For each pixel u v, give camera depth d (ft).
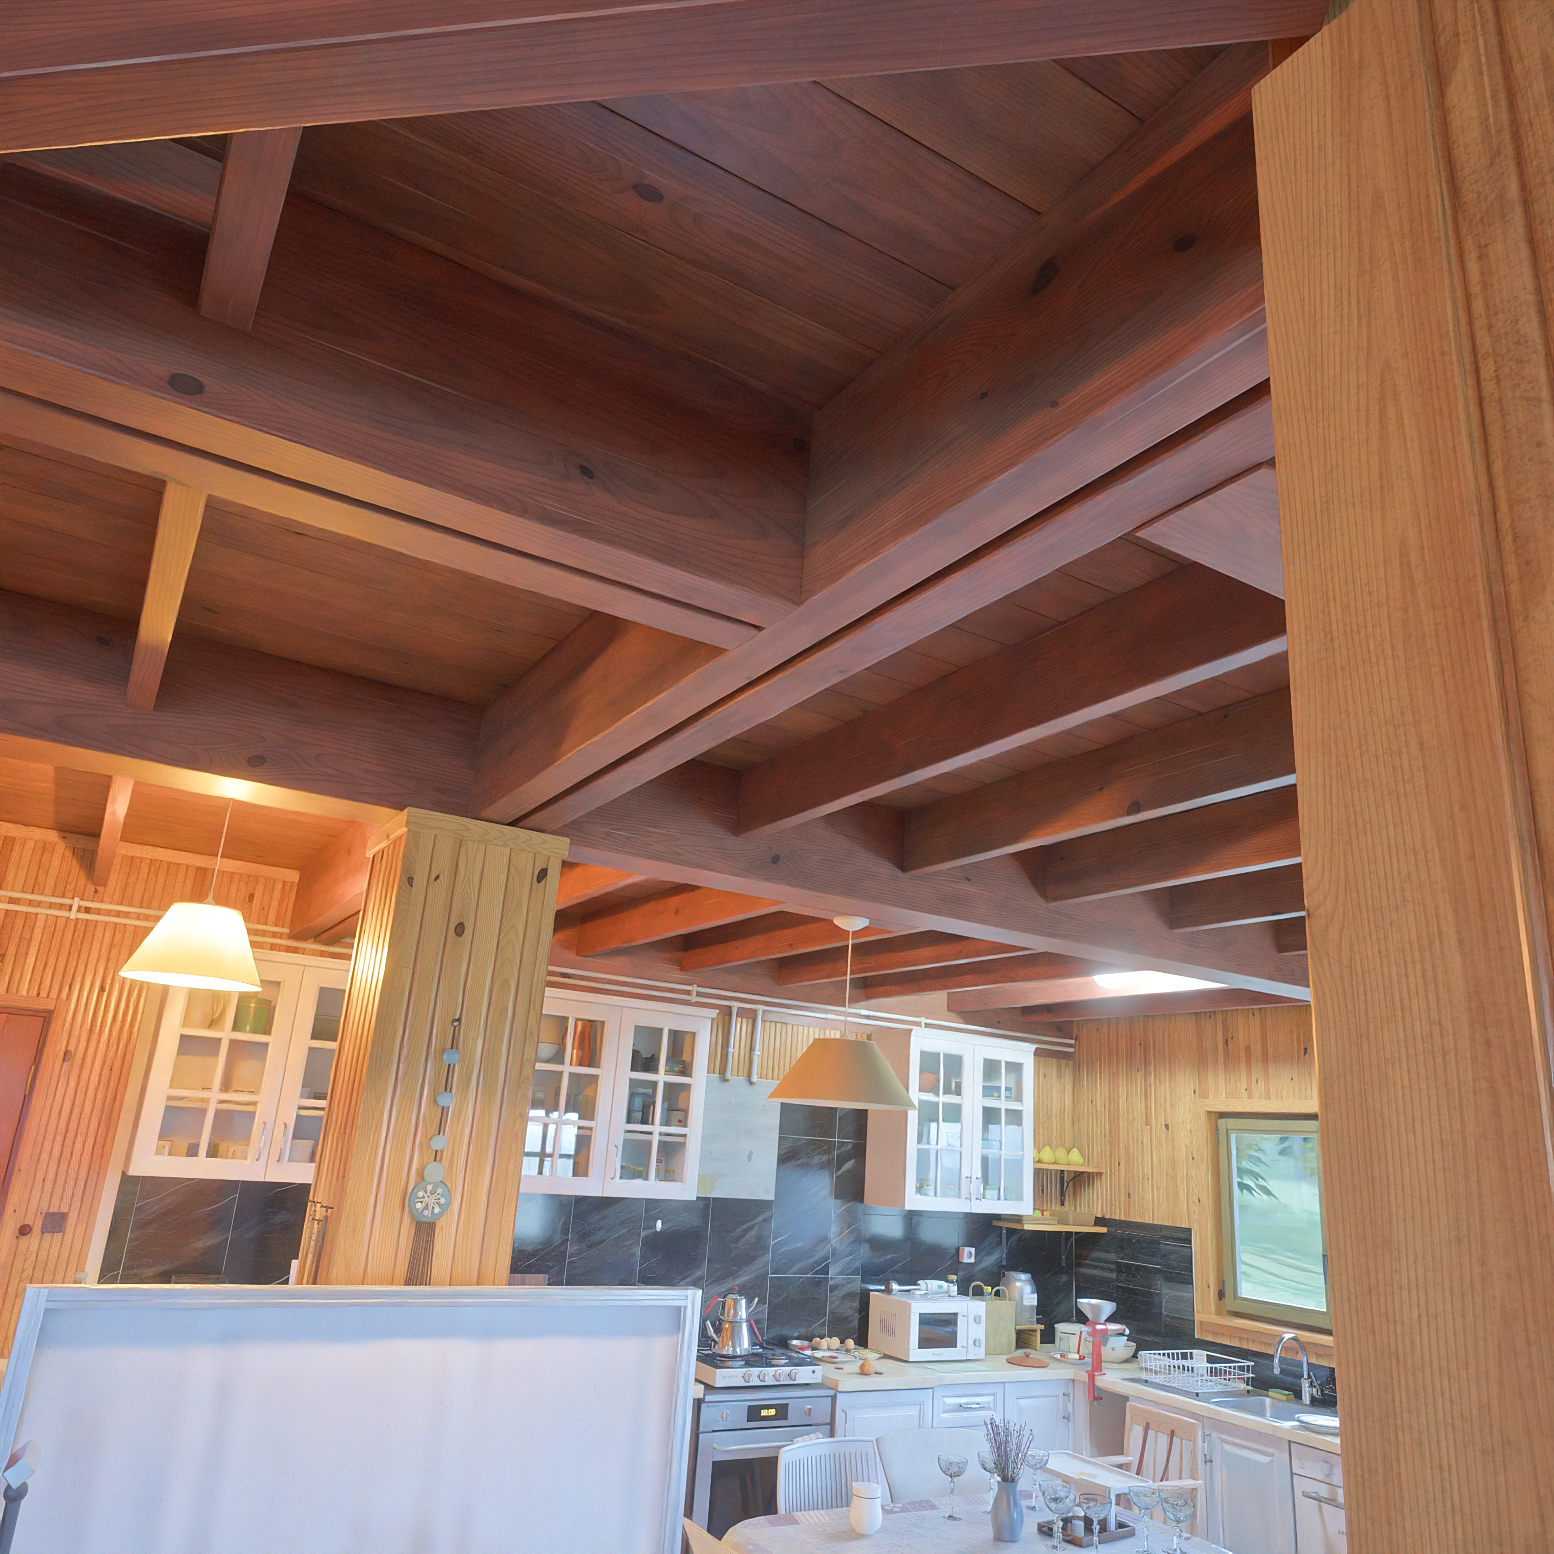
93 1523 5.785
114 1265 13.464
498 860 8.461
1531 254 1.784
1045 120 3.510
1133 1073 20.464
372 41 2.385
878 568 4.385
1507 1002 1.545
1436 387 1.829
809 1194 18.278
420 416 4.054
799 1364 15.698
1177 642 5.944
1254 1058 18.446
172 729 7.687
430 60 2.416
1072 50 2.292
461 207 4.011
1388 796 1.753
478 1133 7.964
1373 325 1.955
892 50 2.319
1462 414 1.783
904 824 10.681
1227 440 3.467
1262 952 12.880
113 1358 5.974
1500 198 1.832
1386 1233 1.617
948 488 3.976
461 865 8.315
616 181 3.853
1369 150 2.040
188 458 3.973
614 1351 7.307
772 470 4.814
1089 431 3.473
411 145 3.770
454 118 3.656
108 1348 5.973
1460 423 1.781
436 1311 6.820
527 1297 7.004
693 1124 16.337
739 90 3.485
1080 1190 20.930
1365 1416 1.590
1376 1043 1.687
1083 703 6.447
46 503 6.252
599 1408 7.189
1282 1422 14.929
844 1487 12.574
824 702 8.251
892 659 7.444
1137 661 6.159
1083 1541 11.087
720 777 9.778
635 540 4.396
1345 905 1.775
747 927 16.472
